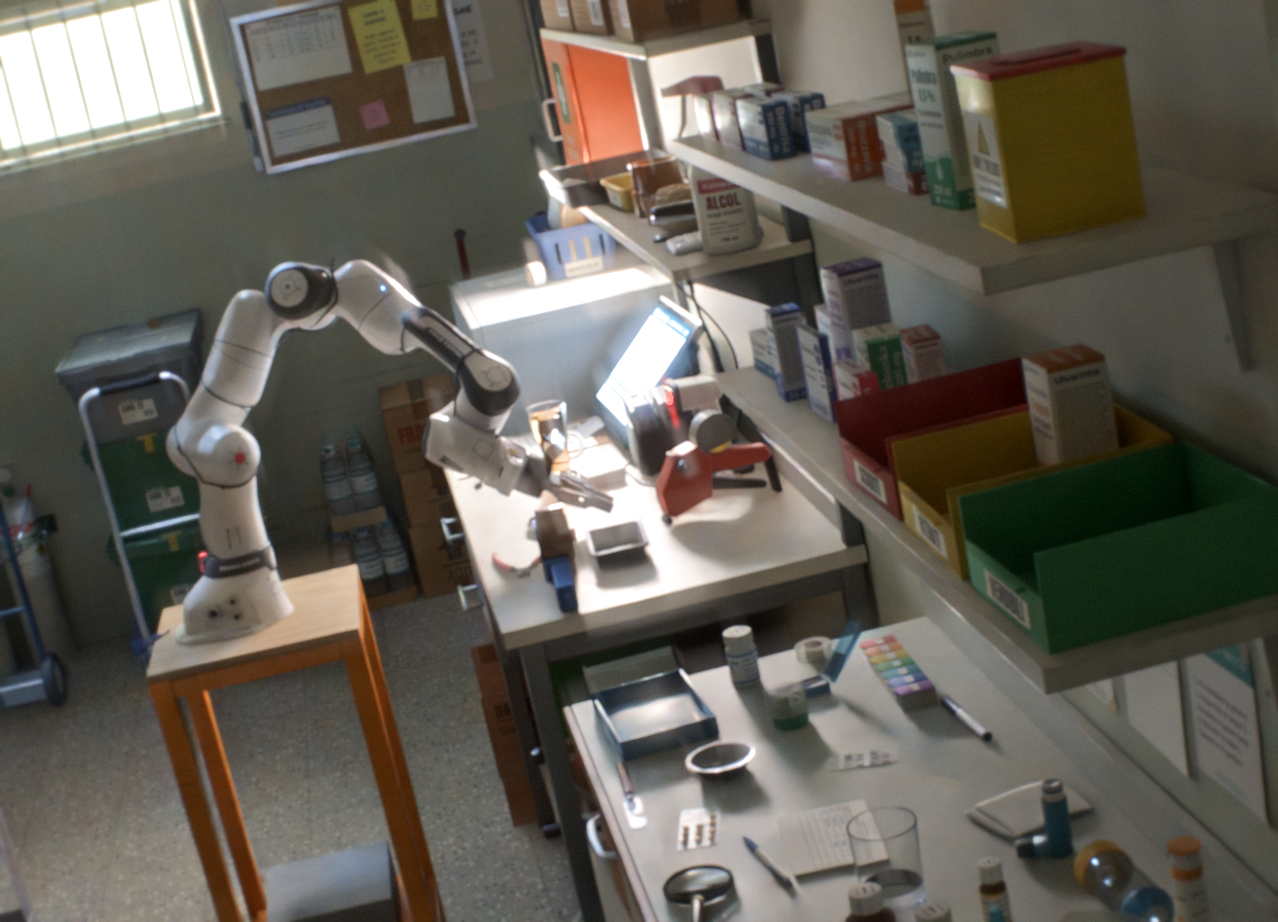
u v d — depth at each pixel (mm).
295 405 6447
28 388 6291
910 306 2605
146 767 5346
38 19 6084
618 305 4339
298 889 3868
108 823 5021
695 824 2343
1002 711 2475
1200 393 1741
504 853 4425
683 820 2359
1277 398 1589
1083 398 1827
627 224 3559
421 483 6183
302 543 6558
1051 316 2077
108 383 5723
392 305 3574
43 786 5355
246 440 3548
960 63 1652
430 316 3541
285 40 6155
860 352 2400
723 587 3163
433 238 6393
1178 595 1562
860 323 2460
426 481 6184
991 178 1528
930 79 1665
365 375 6461
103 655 6365
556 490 3520
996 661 2521
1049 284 2060
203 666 3534
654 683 2746
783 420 2382
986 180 1544
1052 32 1878
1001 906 1963
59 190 6162
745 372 2652
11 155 6168
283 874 3947
